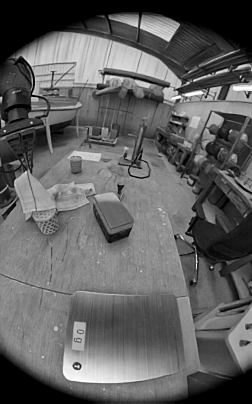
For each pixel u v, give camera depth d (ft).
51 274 0.858
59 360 0.410
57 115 8.049
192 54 8.565
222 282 4.096
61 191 1.544
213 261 3.115
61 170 2.022
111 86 13.584
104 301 0.759
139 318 0.716
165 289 1.009
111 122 19.943
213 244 2.670
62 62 10.863
